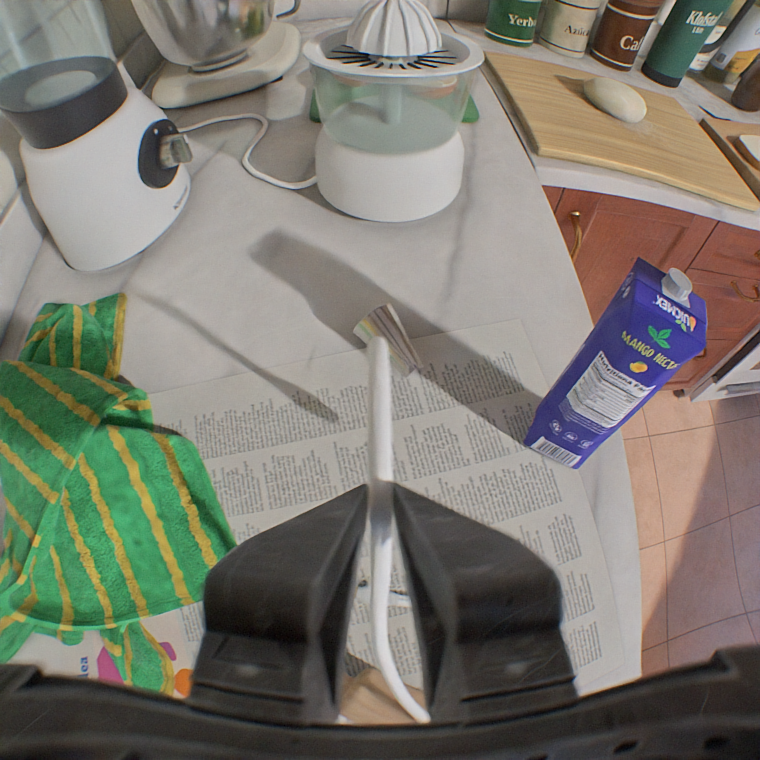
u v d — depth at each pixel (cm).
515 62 57.0
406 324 35.5
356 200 37.3
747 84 61.2
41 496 21.9
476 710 5.0
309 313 35.7
